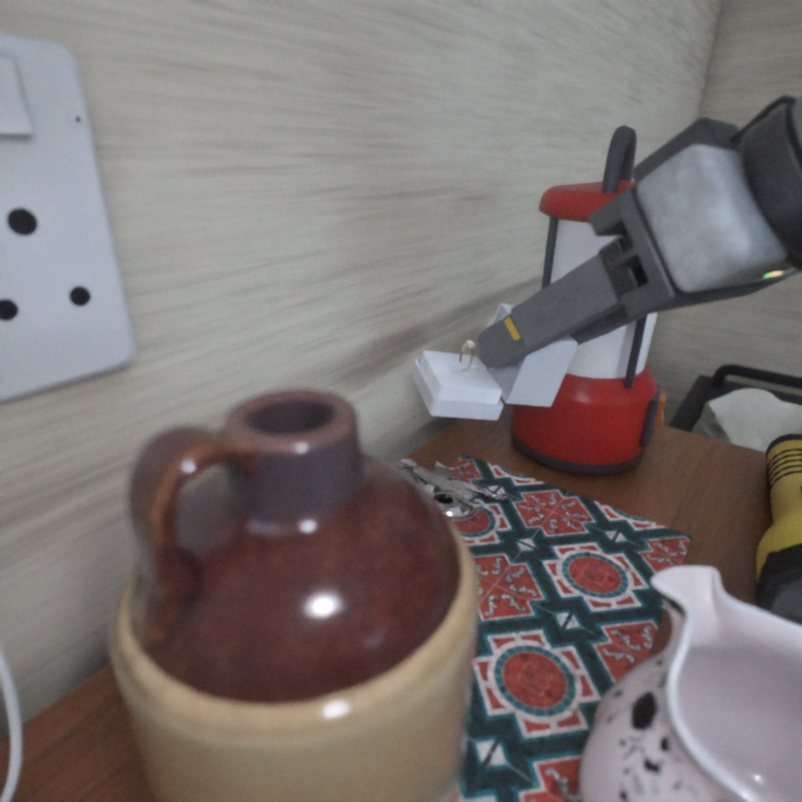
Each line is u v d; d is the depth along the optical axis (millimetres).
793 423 762
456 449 430
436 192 395
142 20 208
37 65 178
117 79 206
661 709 150
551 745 212
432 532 140
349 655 114
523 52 443
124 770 205
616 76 627
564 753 209
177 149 232
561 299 261
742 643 173
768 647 168
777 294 1045
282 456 118
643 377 381
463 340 489
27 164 182
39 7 181
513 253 526
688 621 161
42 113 182
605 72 597
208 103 237
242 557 120
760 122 202
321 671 112
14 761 190
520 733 216
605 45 577
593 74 571
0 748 212
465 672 137
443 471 373
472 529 334
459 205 425
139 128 217
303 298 314
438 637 128
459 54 375
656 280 203
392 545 128
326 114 293
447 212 414
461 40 372
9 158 178
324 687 112
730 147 220
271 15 251
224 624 113
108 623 265
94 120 203
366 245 347
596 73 577
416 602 124
